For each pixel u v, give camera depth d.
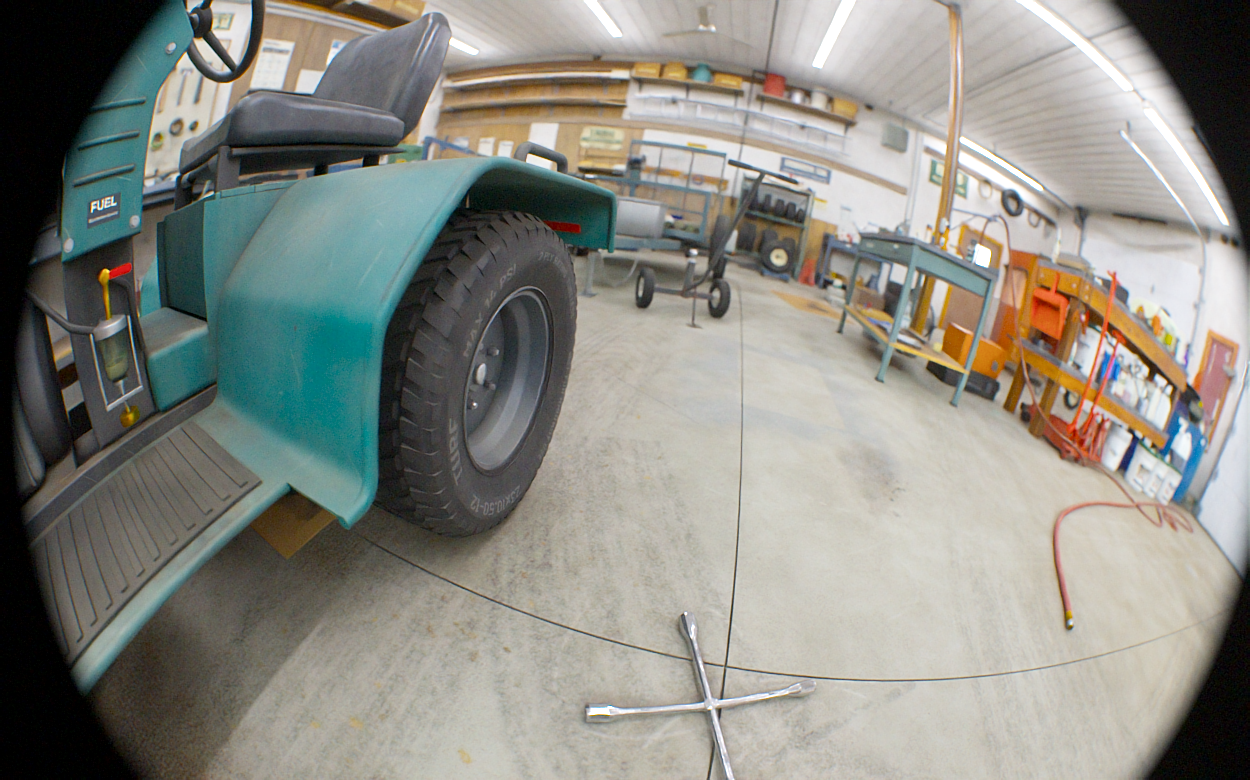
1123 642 0.447
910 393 2.147
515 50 5.462
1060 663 0.487
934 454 1.459
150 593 0.132
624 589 0.732
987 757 0.349
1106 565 0.797
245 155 0.318
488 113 6.499
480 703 0.470
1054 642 0.554
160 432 0.284
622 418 1.314
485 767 0.378
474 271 0.498
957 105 2.049
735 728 0.492
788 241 6.131
